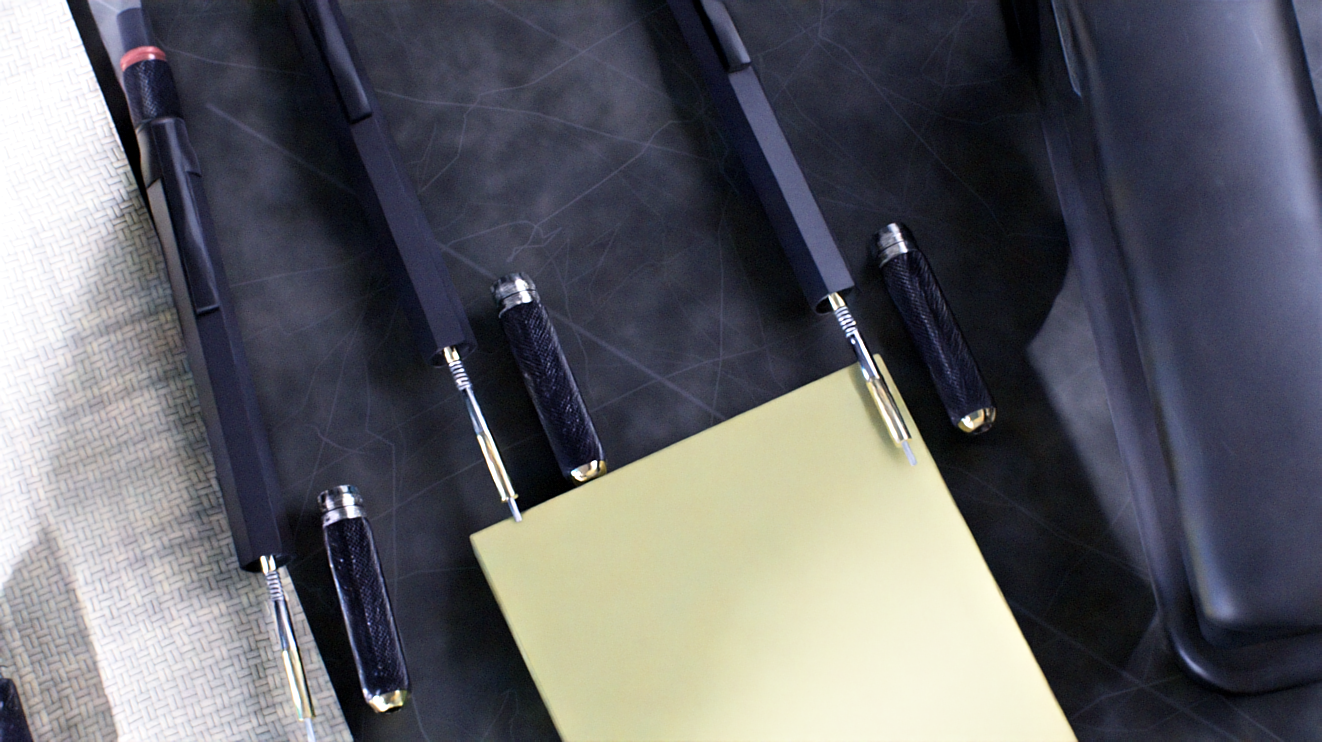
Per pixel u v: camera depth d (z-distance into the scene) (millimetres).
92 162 682
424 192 680
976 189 676
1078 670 649
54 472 664
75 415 667
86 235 677
